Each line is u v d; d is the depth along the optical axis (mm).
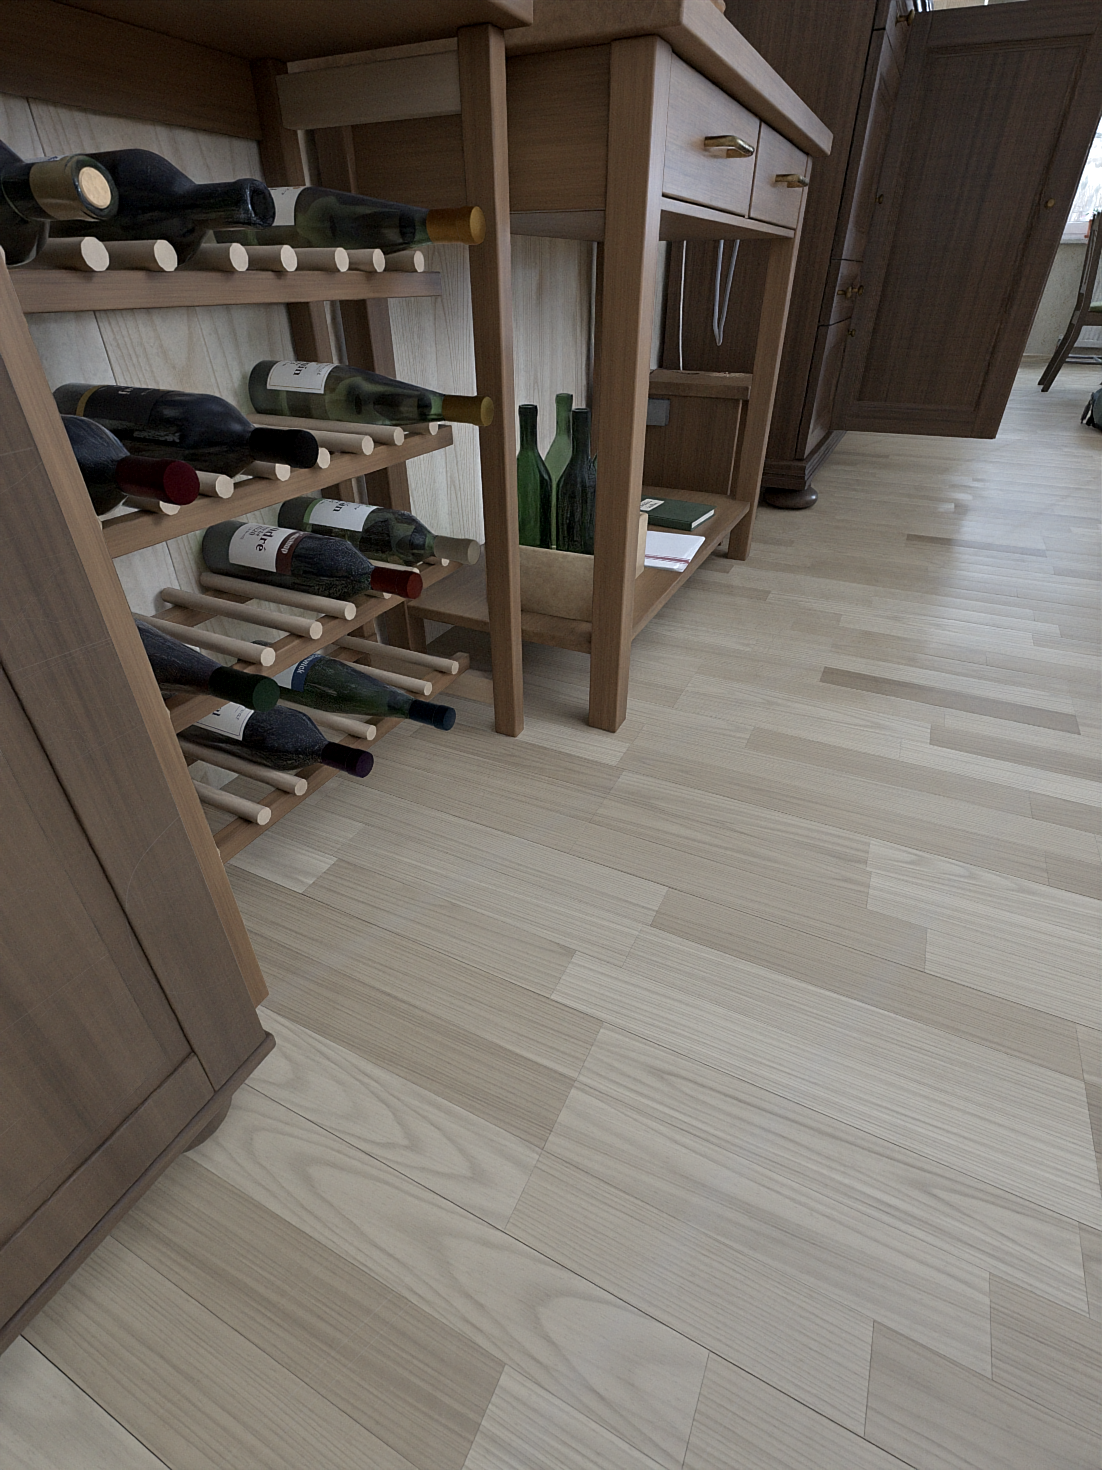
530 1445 449
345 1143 606
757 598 1623
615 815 973
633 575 1030
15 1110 406
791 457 2161
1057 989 735
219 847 744
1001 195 2104
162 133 738
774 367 1580
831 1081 652
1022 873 877
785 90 1020
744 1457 445
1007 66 1965
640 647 1411
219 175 804
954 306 2276
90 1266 531
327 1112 629
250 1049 581
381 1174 585
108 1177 479
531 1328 499
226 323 856
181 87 729
